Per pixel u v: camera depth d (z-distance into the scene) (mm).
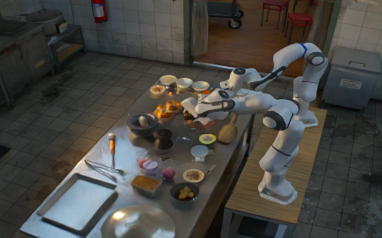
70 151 3467
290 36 5194
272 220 2039
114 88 4331
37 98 4170
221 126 2572
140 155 2337
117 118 3877
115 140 2448
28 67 4059
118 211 1966
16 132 3681
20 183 3125
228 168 2951
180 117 2649
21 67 3951
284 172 2015
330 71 3646
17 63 3872
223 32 5595
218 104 1902
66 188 2090
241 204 2101
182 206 2018
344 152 3482
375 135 3685
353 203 2980
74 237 1836
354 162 3372
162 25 4426
